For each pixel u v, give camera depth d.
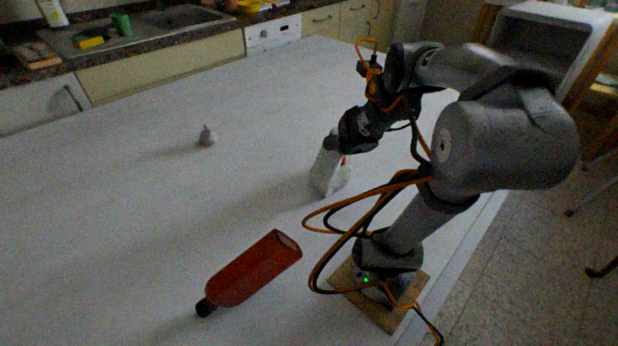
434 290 0.589
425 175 0.251
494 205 0.763
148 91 1.237
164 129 1.019
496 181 0.194
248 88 1.262
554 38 2.006
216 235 0.684
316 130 1.019
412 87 0.384
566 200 1.792
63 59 1.101
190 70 1.457
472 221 0.719
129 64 1.248
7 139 0.970
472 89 0.216
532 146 0.184
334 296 0.576
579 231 1.617
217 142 0.963
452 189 0.213
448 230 0.698
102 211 0.738
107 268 0.619
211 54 1.501
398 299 0.535
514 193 1.836
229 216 0.727
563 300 1.326
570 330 1.230
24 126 1.087
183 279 0.601
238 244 0.666
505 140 0.184
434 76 0.288
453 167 0.203
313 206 0.754
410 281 0.562
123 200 0.766
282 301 0.568
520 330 1.229
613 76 2.066
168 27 1.666
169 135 0.992
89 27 1.412
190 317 0.545
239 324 0.536
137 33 1.366
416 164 0.882
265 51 1.604
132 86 1.295
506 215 1.701
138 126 1.033
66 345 0.509
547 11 1.781
